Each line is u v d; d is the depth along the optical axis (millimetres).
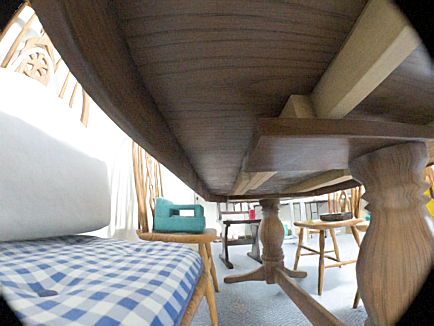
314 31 136
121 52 143
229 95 244
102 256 179
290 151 238
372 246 217
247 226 3380
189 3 118
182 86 224
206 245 1041
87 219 264
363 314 508
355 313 535
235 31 146
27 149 169
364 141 196
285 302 783
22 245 145
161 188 1228
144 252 246
